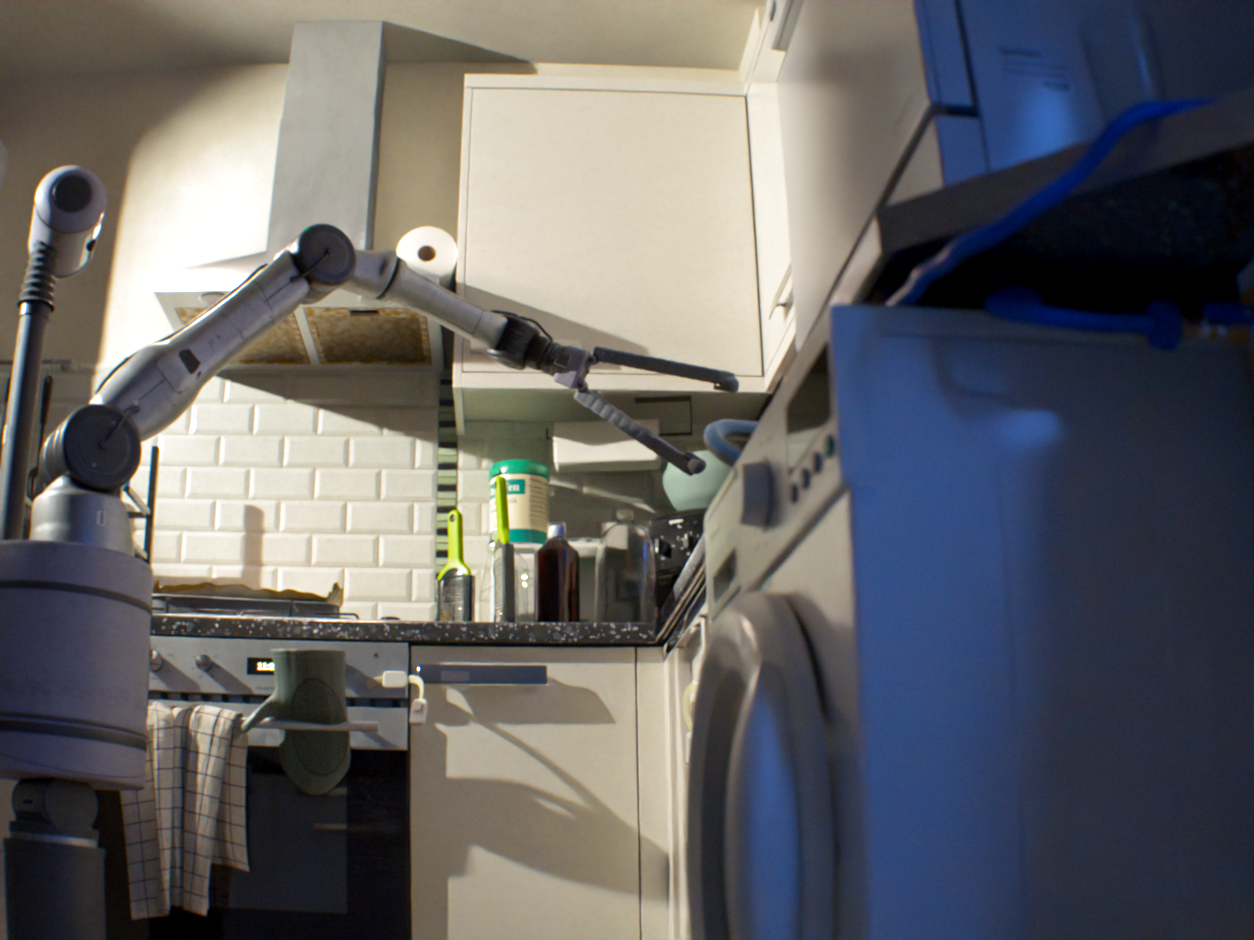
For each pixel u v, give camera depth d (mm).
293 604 2555
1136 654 970
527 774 2448
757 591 1295
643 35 3460
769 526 1230
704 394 3107
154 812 2298
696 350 3011
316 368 3233
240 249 3337
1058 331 1044
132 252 3310
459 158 3465
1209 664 973
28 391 2209
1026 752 938
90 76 3459
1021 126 1067
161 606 2705
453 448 3226
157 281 2791
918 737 935
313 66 3293
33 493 3020
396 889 2343
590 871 2404
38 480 2950
